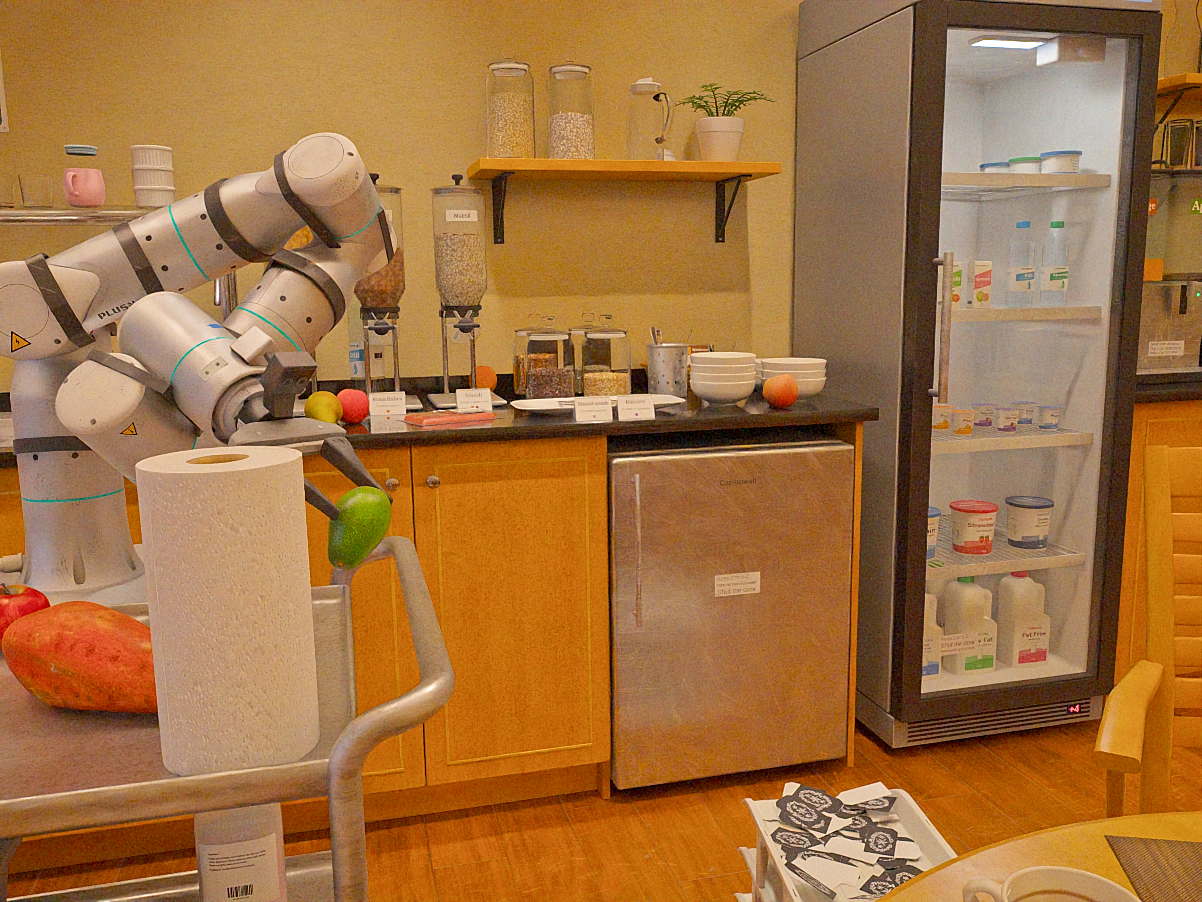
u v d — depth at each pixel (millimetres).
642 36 2753
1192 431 2664
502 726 2248
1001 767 2487
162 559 719
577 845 2171
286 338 1225
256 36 2512
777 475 2294
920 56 2242
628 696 2286
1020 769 2475
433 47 2621
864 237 2521
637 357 2892
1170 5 3153
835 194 2653
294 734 765
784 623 2358
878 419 2329
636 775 2322
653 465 2214
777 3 2834
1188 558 1404
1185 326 2879
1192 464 1415
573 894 1998
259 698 740
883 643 2543
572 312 2824
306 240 2345
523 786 2359
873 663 2598
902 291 2370
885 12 2370
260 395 1060
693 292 2904
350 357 2599
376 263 1354
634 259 2845
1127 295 2453
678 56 2787
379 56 2591
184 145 2509
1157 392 2576
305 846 2183
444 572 2159
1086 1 2306
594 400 2197
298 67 2547
